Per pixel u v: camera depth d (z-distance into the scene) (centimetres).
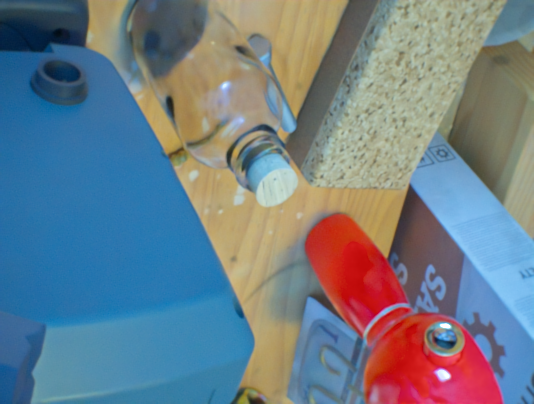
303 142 41.5
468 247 47.6
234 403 55.5
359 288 44.5
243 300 49.3
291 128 41.4
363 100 39.1
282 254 48.3
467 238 48.0
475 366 39.0
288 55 39.5
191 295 23.3
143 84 36.9
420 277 51.5
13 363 11.6
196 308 23.2
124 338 22.0
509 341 45.1
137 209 25.3
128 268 23.3
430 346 38.6
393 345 40.5
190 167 41.1
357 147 40.9
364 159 41.7
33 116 27.0
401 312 43.4
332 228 47.0
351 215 48.9
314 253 47.1
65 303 21.7
